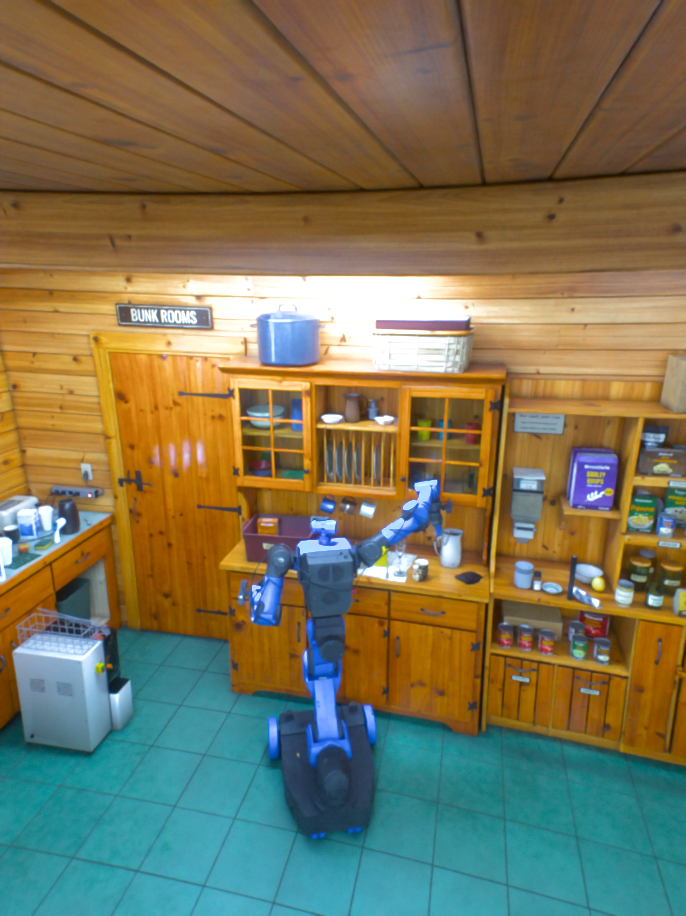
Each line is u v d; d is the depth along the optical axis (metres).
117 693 3.660
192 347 3.701
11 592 3.437
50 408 4.104
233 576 3.543
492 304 3.238
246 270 1.492
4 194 1.585
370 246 1.406
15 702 3.559
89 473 4.186
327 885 2.718
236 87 0.593
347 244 1.417
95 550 4.108
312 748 2.959
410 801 3.096
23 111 0.726
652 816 3.072
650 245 1.280
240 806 3.077
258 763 3.313
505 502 3.534
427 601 3.286
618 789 3.204
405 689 3.491
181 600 4.317
